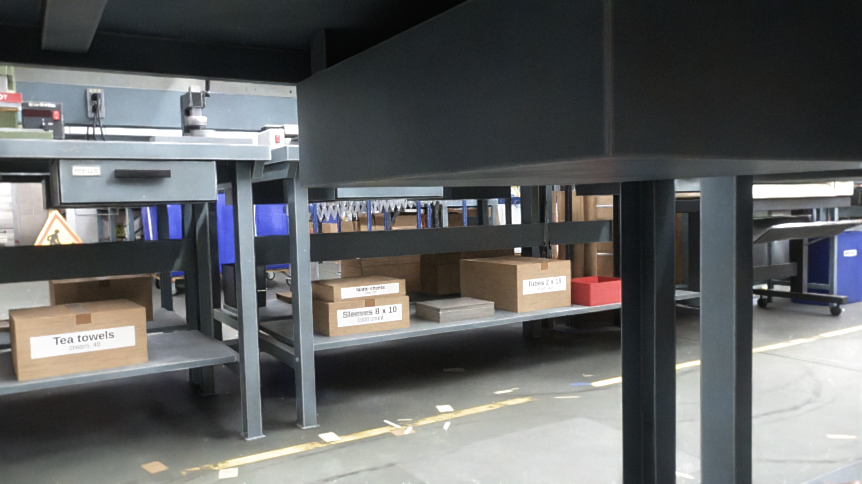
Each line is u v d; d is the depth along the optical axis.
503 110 0.457
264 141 2.327
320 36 0.720
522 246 3.446
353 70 0.655
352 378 2.811
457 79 0.502
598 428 2.116
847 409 2.242
